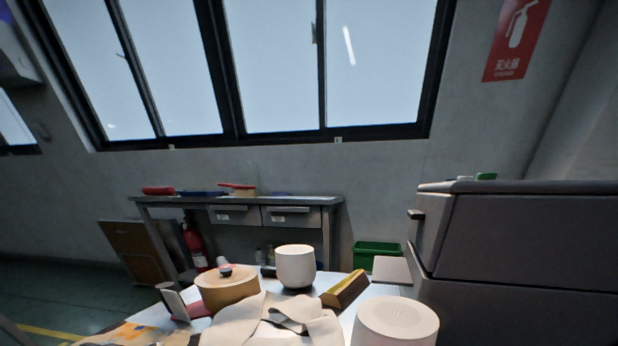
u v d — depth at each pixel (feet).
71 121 5.201
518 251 0.605
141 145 5.353
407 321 0.598
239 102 4.550
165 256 5.251
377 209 4.764
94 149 5.667
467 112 3.598
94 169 5.796
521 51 3.122
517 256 0.613
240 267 1.277
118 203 6.248
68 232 7.408
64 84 4.958
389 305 0.680
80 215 6.842
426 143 3.942
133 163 5.447
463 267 0.664
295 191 4.942
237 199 3.935
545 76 3.202
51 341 4.239
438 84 3.635
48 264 8.517
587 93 2.803
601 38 2.704
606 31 2.649
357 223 5.034
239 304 1.051
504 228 0.581
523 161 3.784
